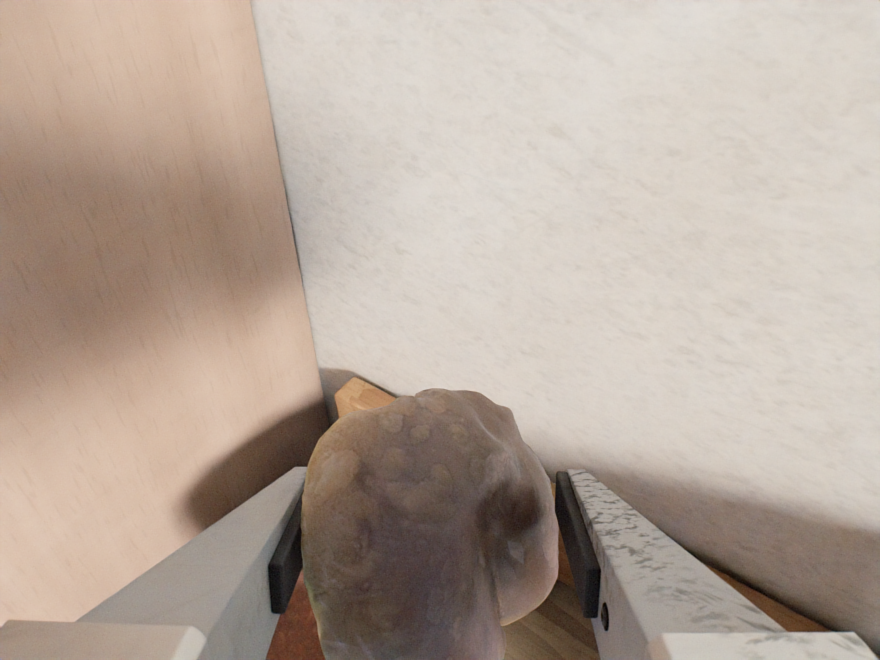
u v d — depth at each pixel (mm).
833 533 231
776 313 199
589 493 116
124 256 252
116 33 218
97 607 79
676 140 189
